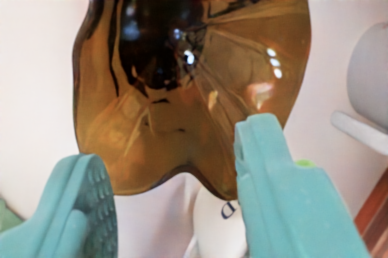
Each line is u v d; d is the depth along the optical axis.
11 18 0.223
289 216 0.056
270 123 0.080
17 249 0.062
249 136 0.078
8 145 0.240
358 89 0.351
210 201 0.280
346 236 0.051
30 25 0.228
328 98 0.339
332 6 0.315
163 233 0.305
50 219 0.067
